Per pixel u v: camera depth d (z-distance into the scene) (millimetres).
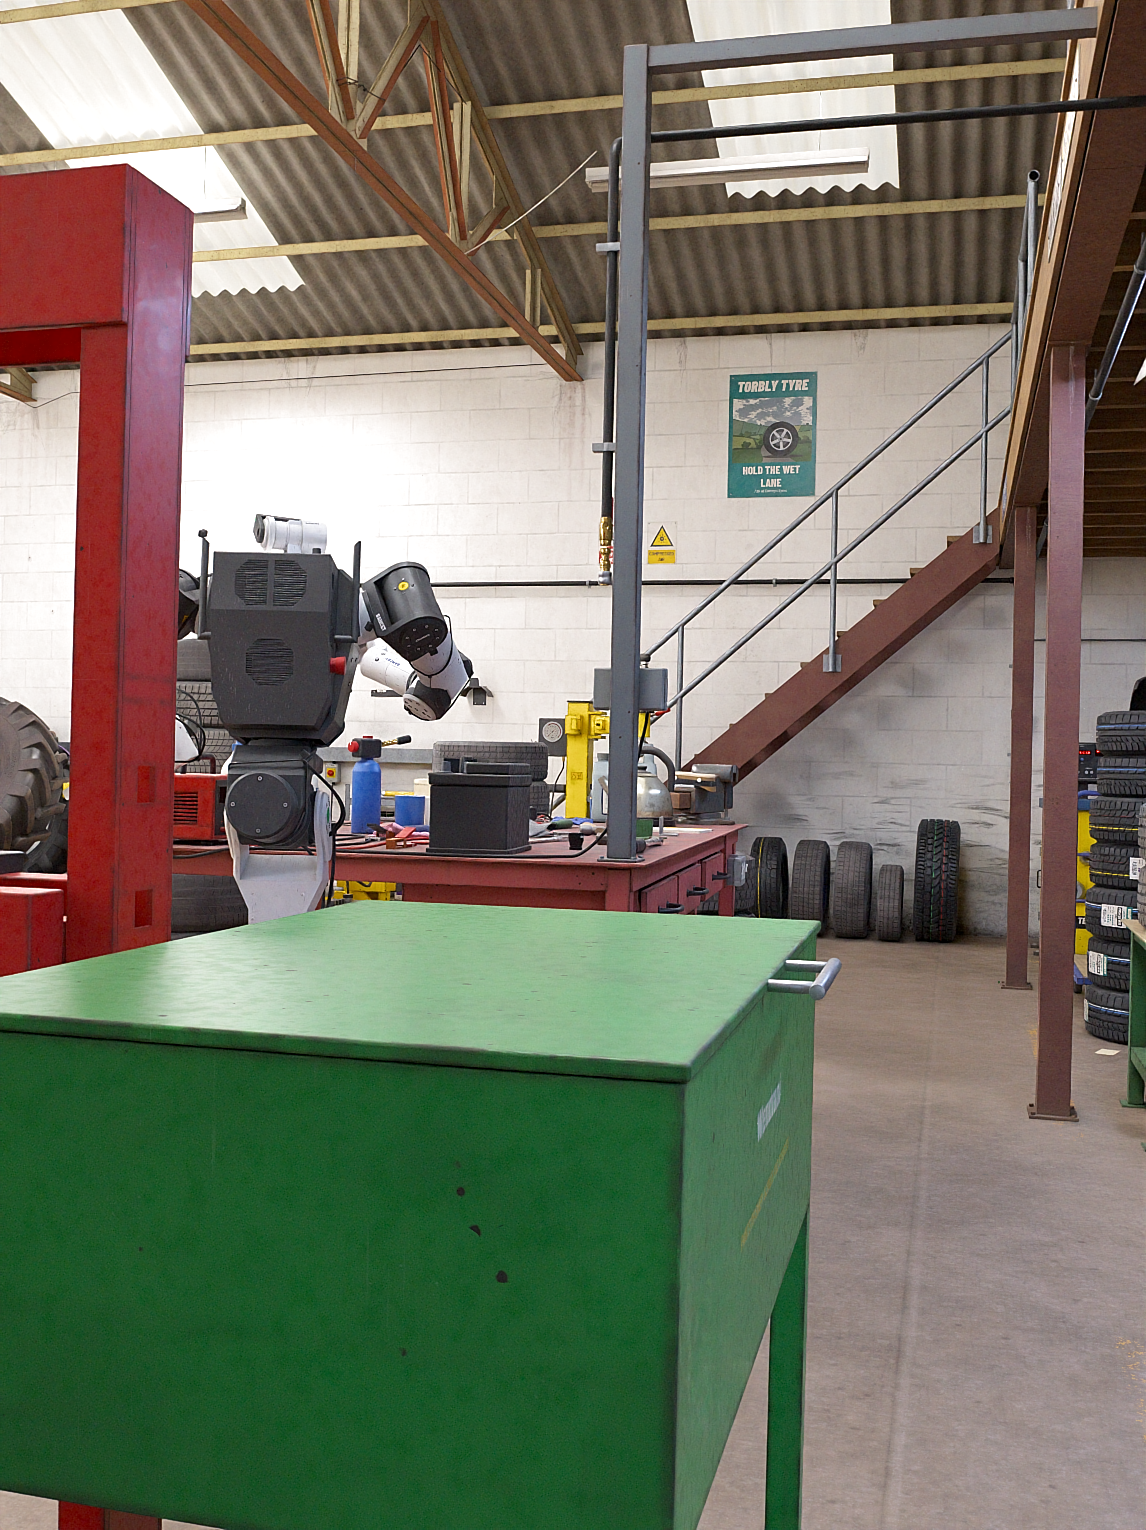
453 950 1235
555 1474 804
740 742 9287
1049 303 4305
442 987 1031
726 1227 955
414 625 2612
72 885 1394
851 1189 3795
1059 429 4632
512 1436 810
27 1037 886
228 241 9789
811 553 10093
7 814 10115
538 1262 808
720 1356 943
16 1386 887
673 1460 789
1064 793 4620
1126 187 3383
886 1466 2270
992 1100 4864
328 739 2658
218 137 8674
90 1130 875
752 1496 2168
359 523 10899
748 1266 1068
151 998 954
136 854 1421
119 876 1392
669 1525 789
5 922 1353
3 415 11645
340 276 10061
